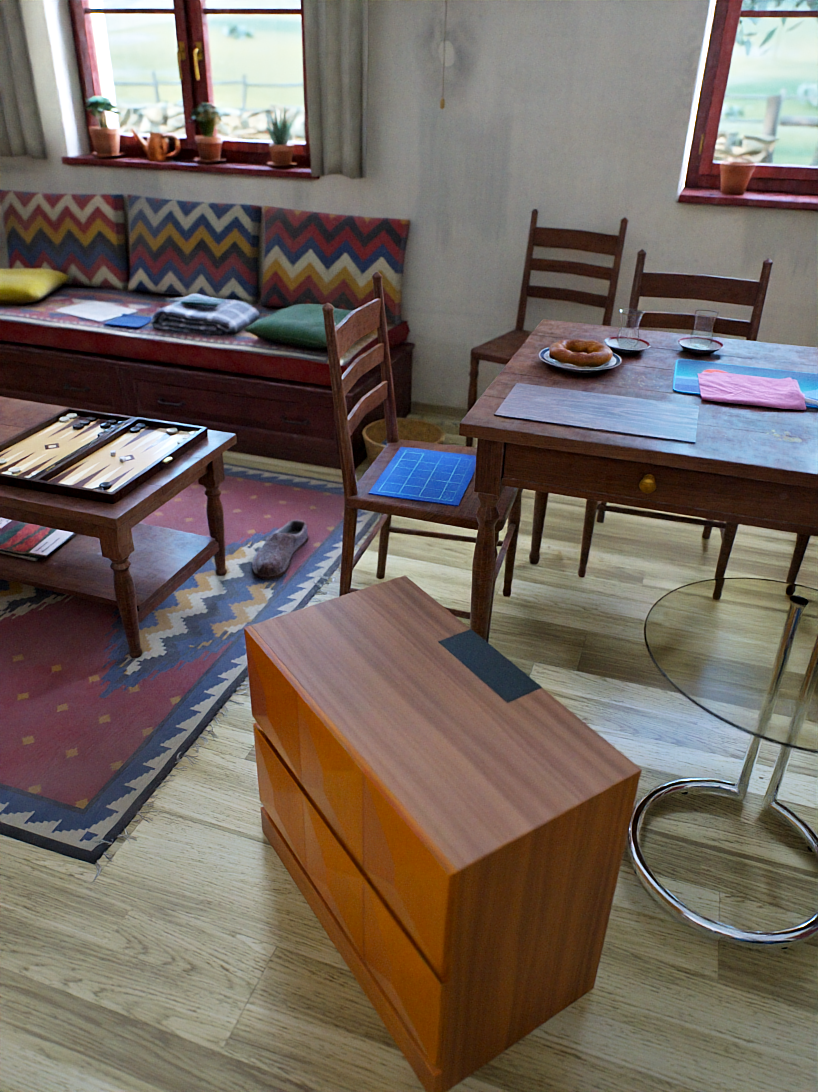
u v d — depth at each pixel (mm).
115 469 2086
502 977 1188
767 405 1701
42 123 3703
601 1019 1352
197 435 2252
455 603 2409
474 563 1785
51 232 3767
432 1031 1163
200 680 2073
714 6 2901
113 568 2002
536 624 2325
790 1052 1312
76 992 1372
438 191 3283
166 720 1942
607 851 1202
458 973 1110
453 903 1025
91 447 2162
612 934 1487
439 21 3007
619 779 1133
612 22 2837
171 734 1902
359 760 1154
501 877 1063
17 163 3836
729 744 1920
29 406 2482
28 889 1542
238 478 3104
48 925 1478
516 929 1149
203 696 2019
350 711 1242
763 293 2388
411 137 3223
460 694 1282
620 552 2690
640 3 2787
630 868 1612
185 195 3639
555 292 3221
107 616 2305
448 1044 1184
